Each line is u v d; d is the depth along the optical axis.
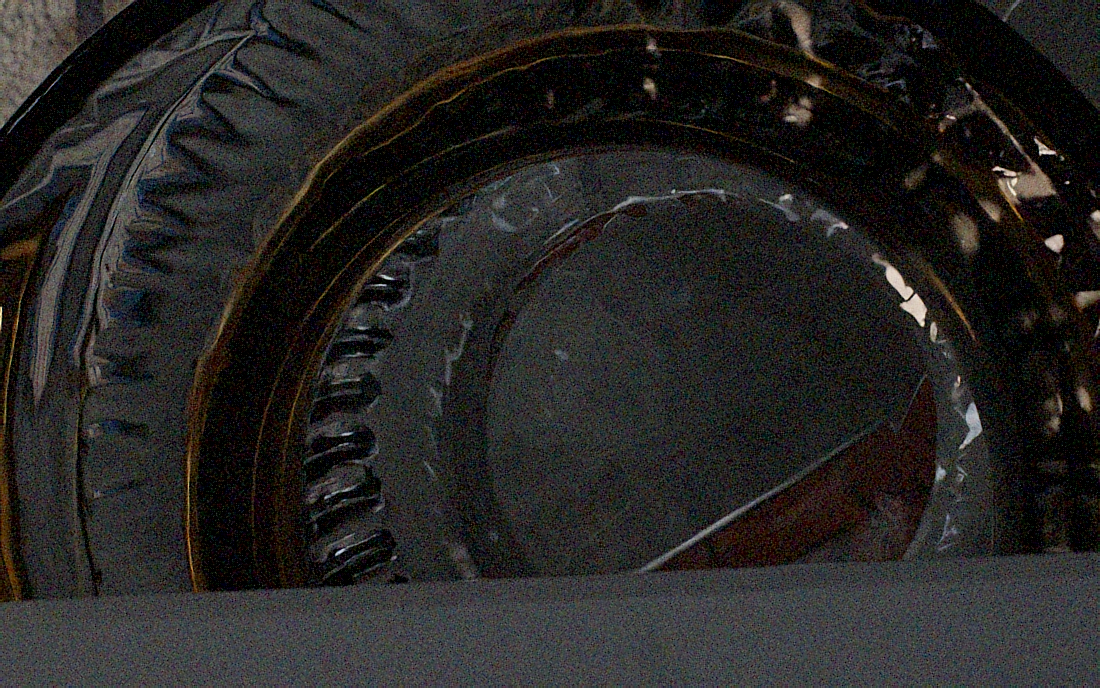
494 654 0.073
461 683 0.071
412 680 0.072
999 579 0.077
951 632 0.073
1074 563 0.080
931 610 0.075
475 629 0.075
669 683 0.071
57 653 0.075
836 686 0.070
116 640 0.076
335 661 0.073
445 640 0.075
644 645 0.073
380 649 0.074
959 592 0.076
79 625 0.077
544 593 0.079
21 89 0.494
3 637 0.077
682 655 0.073
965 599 0.076
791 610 0.076
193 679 0.073
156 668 0.074
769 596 0.077
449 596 0.079
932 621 0.074
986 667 0.071
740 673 0.071
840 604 0.076
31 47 0.494
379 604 0.078
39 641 0.076
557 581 0.081
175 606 0.080
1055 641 0.072
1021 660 0.071
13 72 0.494
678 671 0.071
